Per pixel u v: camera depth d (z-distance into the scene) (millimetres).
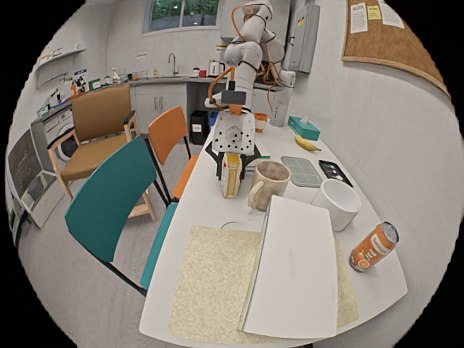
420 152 227
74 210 228
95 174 315
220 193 399
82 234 237
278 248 215
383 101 364
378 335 153
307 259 201
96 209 305
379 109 393
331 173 539
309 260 199
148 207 1014
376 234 206
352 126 569
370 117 449
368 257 212
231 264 255
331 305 141
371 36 292
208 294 207
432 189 178
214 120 1909
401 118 292
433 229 149
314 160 606
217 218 337
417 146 238
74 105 689
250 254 274
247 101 345
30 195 639
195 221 323
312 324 124
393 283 192
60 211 919
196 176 442
